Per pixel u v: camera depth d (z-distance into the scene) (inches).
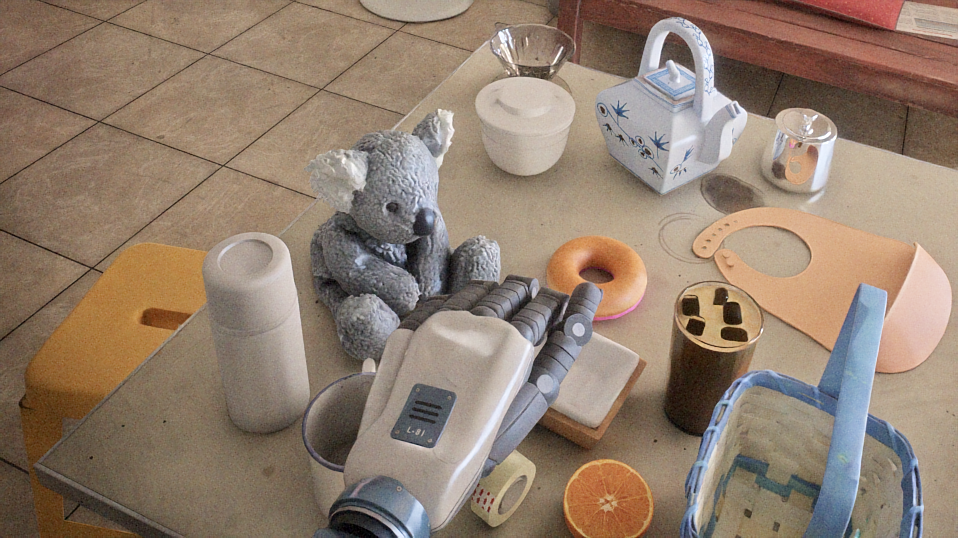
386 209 31.02
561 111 40.63
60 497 45.77
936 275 37.92
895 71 85.46
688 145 39.61
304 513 26.68
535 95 40.87
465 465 21.98
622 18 93.75
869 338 23.19
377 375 24.32
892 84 86.55
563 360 25.11
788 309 36.10
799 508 28.35
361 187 30.47
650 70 42.29
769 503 28.42
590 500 26.76
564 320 25.91
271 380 27.63
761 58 90.24
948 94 85.00
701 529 26.05
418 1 114.41
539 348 32.04
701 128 40.06
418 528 20.74
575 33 96.23
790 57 89.04
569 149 44.20
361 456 22.15
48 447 44.09
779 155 42.47
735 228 40.14
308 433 26.17
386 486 21.11
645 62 42.10
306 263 35.65
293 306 27.29
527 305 26.02
